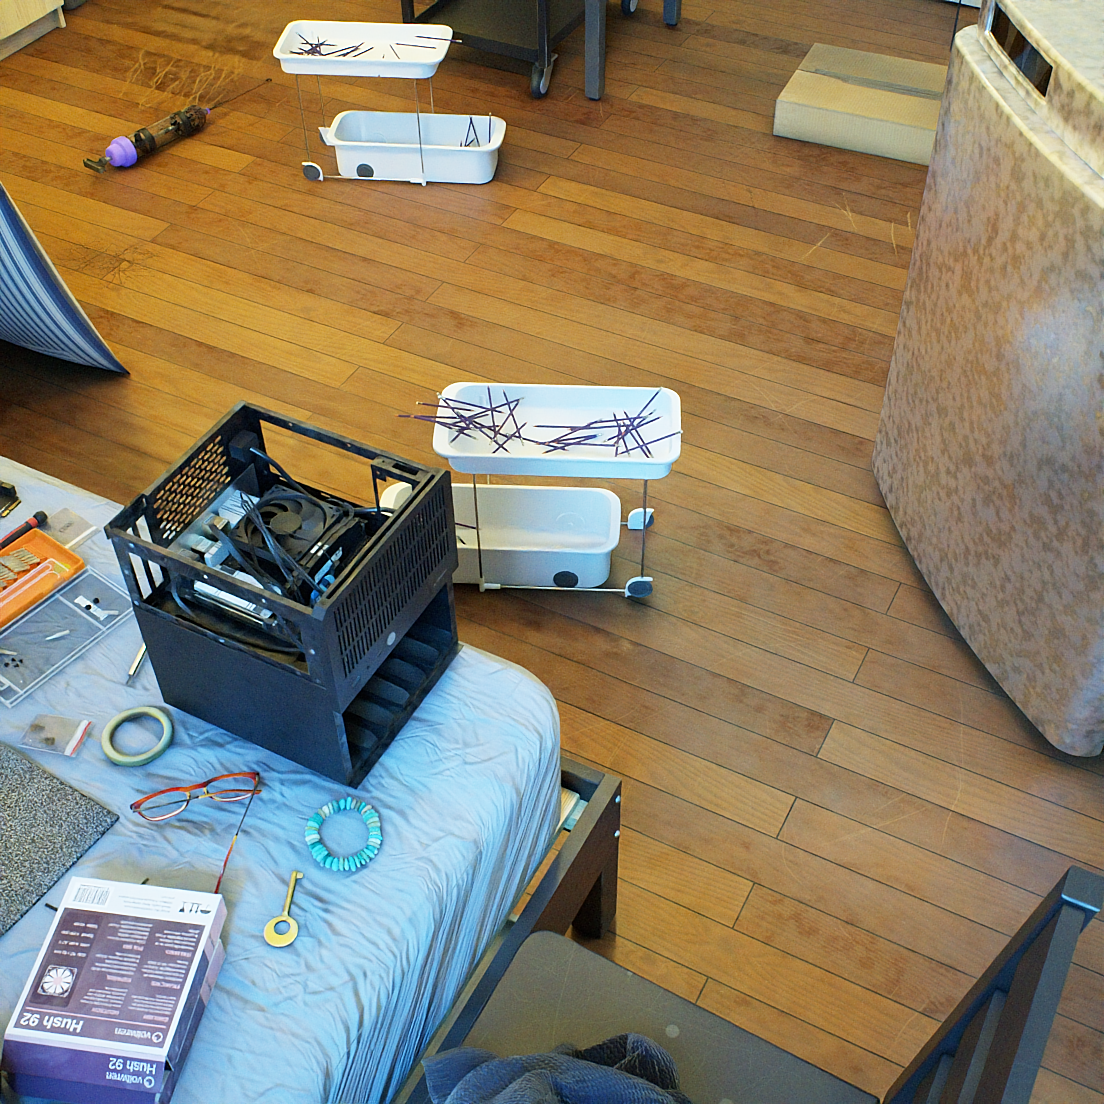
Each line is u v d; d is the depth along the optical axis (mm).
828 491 2664
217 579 1373
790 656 2381
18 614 1721
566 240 3274
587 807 1783
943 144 2133
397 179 3451
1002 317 2017
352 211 3377
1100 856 2098
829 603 2464
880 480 2599
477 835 1511
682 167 3494
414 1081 1846
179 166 3537
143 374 2948
